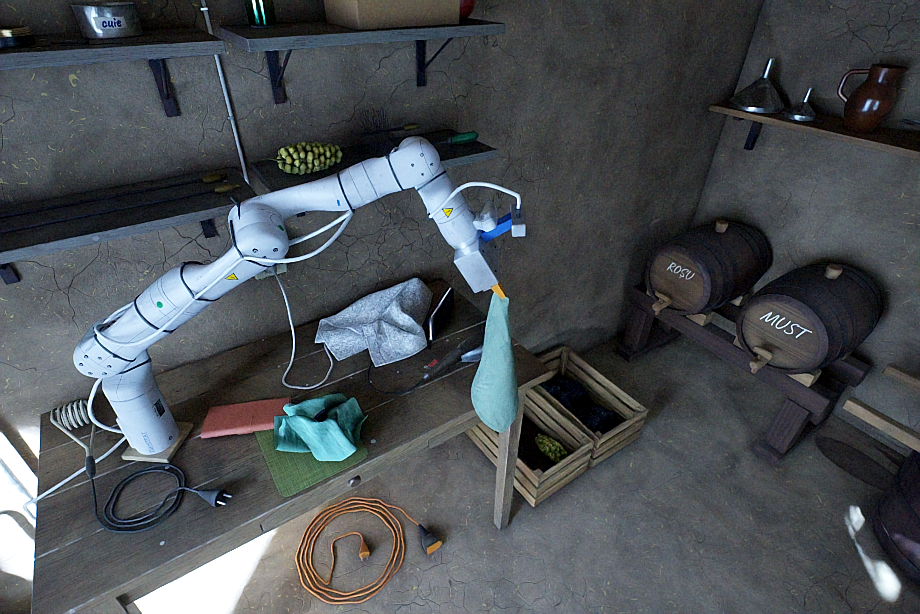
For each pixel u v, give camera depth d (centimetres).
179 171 114.5
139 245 117.6
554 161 181.1
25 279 108.3
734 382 247.5
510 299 207.5
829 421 226.9
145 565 91.8
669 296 224.3
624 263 243.7
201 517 99.8
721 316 263.9
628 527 183.3
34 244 86.4
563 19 152.5
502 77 150.5
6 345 112.6
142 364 102.4
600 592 164.2
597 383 226.9
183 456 112.0
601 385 225.9
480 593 163.6
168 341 133.4
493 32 114.9
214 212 100.2
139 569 91.2
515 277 202.0
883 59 177.0
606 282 243.1
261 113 118.1
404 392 128.8
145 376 102.7
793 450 213.1
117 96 101.4
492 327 109.3
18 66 74.0
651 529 182.7
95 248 112.8
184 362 139.0
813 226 213.1
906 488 167.6
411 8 104.7
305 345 144.7
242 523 98.8
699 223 257.7
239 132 117.5
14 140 95.9
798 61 198.9
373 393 128.9
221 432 114.8
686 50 191.2
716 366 257.2
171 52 83.4
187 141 112.4
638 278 258.8
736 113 200.6
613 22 164.1
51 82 94.8
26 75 92.4
